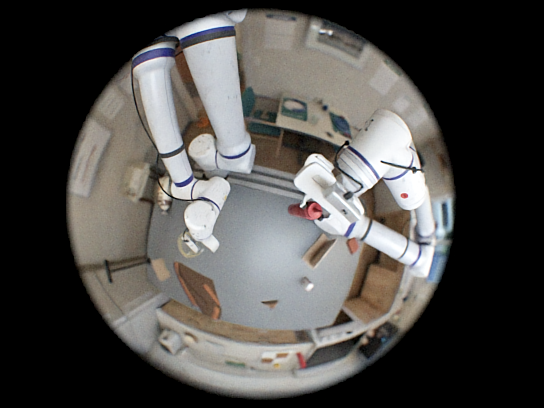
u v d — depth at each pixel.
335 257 0.714
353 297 1.284
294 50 0.466
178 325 0.481
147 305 0.437
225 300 0.645
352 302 1.082
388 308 0.525
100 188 0.454
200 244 0.715
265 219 0.755
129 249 0.926
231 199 0.773
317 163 0.214
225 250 0.714
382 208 1.329
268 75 0.864
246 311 0.631
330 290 0.664
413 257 0.175
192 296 0.623
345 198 0.169
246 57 0.620
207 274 0.678
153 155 1.051
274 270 0.698
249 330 0.693
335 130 0.944
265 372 0.345
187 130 1.777
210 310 0.615
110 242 0.600
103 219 0.519
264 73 0.841
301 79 0.826
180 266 0.671
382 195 1.357
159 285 0.626
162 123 0.178
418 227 0.198
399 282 0.589
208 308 0.618
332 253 0.720
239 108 0.267
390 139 0.094
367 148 0.132
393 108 0.511
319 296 0.657
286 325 0.605
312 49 0.395
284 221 0.756
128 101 0.405
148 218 1.357
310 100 1.008
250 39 0.382
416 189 0.094
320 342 0.463
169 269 0.665
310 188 0.246
